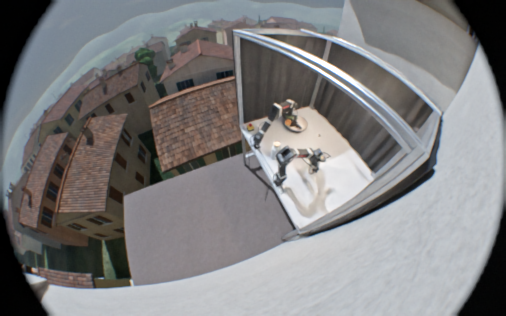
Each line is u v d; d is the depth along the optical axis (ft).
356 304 0.234
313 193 3.931
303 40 3.610
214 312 0.612
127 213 5.840
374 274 0.320
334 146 4.951
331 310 0.279
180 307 0.796
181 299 1.101
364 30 2.973
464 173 0.179
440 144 0.766
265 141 5.028
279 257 2.167
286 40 3.447
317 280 0.592
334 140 5.126
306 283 0.628
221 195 6.722
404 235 0.379
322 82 5.111
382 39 2.581
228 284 1.460
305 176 4.249
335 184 4.075
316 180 4.167
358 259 0.533
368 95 0.894
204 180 7.158
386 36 2.378
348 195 3.849
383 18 2.028
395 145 3.155
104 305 0.555
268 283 0.955
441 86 1.427
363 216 1.387
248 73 3.999
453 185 0.236
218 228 5.836
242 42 3.124
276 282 0.899
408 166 0.738
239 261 5.060
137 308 0.707
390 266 0.286
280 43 1.700
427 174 0.657
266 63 3.924
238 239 5.590
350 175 4.245
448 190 0.261
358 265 0.474
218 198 6.633
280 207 6.404
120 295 1.354
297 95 5.591
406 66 2.317
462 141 0.289
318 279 0.598
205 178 7.224
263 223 5.994
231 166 7.647
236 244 5.467
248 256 5.186
